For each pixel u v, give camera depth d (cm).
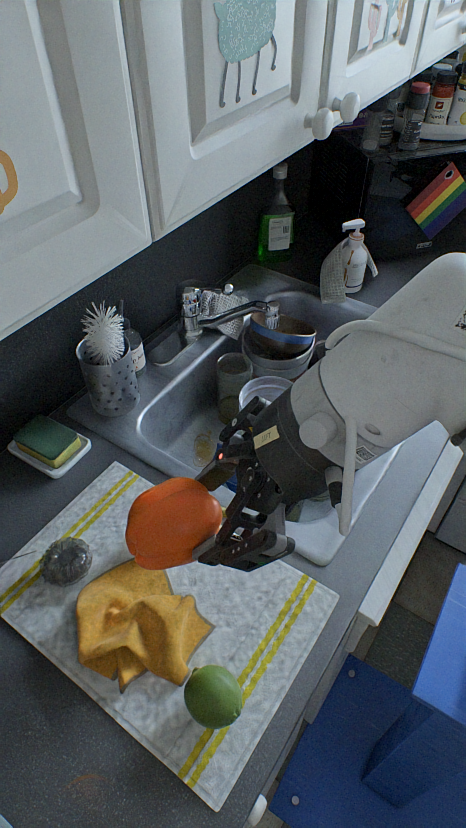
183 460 105.5
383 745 120.7
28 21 33.4
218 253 120.9
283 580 73.2
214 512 43.2
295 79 62.2
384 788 123.6
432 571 171.1
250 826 126.4
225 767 58.1
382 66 79.4
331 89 69.4
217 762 58.5
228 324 112.3
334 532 78.5
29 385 89.0
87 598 68.0
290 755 136.3
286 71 59.1
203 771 57.9
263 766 58.5
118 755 59.4
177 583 73.0
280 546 35.4
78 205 43.6
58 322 88.6
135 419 94.9
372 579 73.6
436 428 93.0
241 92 54.1
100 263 47.5
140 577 73.4
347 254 116.1
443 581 168.7
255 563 38.3
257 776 57.9
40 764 58.8
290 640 67.5
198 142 52.9
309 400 32.6
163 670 63.8
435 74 114.2
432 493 90.6
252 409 43.3
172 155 49.4
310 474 34.2
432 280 27.2
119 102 41.8
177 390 103.1
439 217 123.4
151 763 58.8
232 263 128.0
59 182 40.3
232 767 58.1
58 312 87.6
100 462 88.4
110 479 85.4
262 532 35.7
